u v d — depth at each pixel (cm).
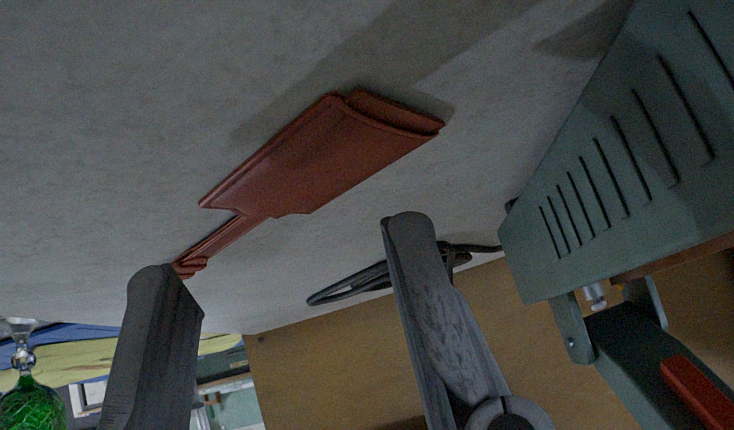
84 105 8.3
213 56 8.3
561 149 15.1
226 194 13.7
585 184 13.8
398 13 8.7
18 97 7.3
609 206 12.8
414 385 50.6
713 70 6.8
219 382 233.1
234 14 7.5
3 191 9.9
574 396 47.9
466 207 24.9
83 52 7.0
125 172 11.1
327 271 30.1
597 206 13.4
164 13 6.9
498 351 50.3
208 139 11.0
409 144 13.7
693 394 16.4
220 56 8.4
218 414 294.4
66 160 9.7
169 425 10.1
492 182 21.8
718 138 7.4
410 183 18.5
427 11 8.9
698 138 7.8
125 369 9.7
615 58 10.0
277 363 53.1
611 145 11.6
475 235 33.6
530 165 21.0
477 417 7.9
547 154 16.6
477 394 8.3
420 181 18.6
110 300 21.8
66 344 53.3
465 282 52.8
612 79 10.5
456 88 12.2
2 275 14.6
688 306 48.5
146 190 12.4
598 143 12.3
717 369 46.1
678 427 16.3
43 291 17.5
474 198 23.6
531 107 14.8
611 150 11.7
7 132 8.1
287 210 15.8
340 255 26.8
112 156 10.2
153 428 9.4
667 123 8.9
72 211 12.1
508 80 12.6
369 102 11.0
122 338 10.5
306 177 13.6
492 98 13.4
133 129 9.6
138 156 10.6
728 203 7.6
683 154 8.6
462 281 52.9
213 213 15.4
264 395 52.3
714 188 7.9
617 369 21.0
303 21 8.2
